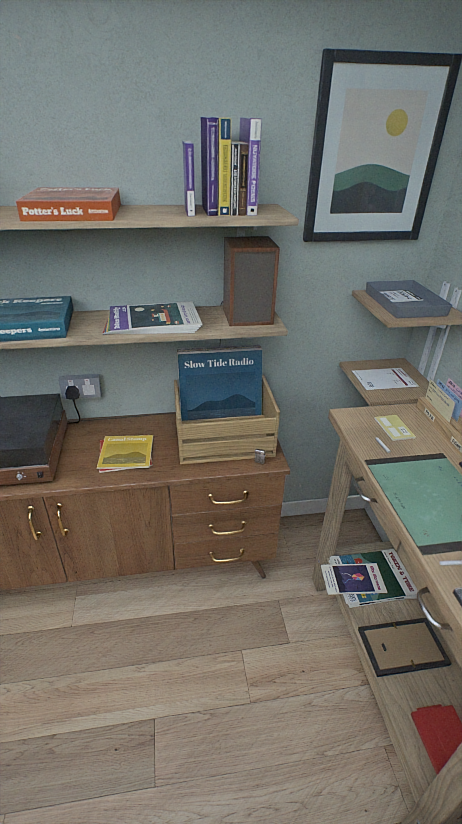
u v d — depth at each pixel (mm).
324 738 1506
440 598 961
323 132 1359
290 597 1940
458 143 1457
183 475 1546
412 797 1380
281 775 1420
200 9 1179
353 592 1685
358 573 1755
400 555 1202
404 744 1301
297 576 2028
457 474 1269
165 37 1200
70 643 1758
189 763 1442
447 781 1054
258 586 1982
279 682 1651
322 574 1901
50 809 1342
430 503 1173
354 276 1659
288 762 1449
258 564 1970
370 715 1566
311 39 1249
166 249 1505
